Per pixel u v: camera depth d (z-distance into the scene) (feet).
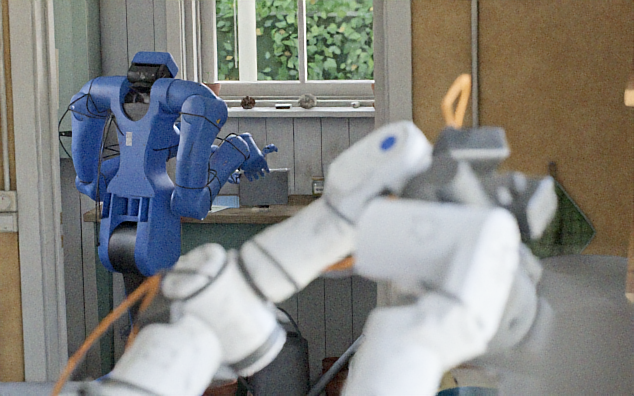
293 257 6.712
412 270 4.984
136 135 17.899
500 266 4.943
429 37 14.565
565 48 14.390
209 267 6.626
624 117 14.388
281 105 20.510
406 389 4.754
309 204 20.049
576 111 14.447
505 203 5.357
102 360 20.067
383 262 5.016
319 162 20.723
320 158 20.714
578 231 14.549
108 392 6.419
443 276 4.946
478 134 6.230
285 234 6.736
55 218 15.582
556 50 14.404
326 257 6.729
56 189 15.558
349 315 20.924
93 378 21.582
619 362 0.759
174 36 20.767
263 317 6.752
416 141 6.558
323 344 21.028
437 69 14.591
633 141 14.403
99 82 18.245
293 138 20.747
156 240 17.822
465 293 4.801
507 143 14.580
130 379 6.443
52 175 15.530
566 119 14.470
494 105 14.553
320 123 20.656
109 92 18.108
